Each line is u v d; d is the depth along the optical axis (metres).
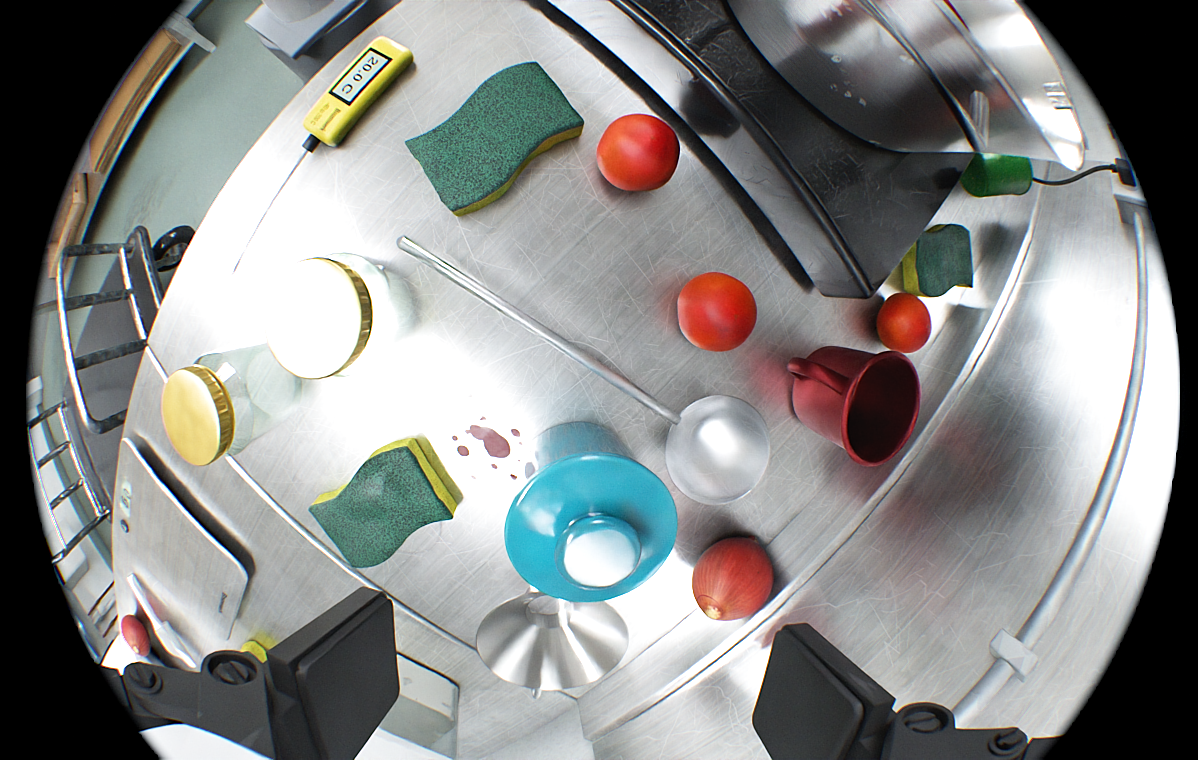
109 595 0.800
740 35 0.202
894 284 0.341
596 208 0.288
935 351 0.354
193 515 0.279
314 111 0.216
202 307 0.246
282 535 0.301
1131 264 0.130
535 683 0.305
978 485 0.241
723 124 0.239
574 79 0.262
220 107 0.797
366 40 0.222
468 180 0.245
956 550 0.225
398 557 0.322
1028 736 0.068
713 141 0.265
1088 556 0.111
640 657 0.381
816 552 0.325
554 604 0.355
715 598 0.302
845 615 0.268
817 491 0.374
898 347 0.319
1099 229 0.186
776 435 0.352
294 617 0.320
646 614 0.374
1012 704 0.103
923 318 0.298
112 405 0.694
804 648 0.071
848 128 0.218
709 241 0.306
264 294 0.258
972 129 0.093
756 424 0.310
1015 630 0.141
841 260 0.257
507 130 0.242
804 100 0.218
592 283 0.300
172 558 0.264
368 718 0.061
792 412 0.349
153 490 0.248
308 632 0.054
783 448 0.356
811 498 0.375
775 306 0.326
